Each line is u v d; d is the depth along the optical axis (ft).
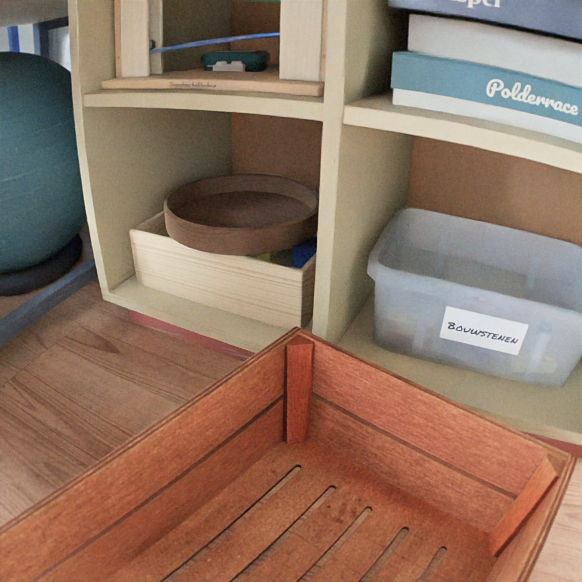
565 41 1.160
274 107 1.411
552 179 2.145
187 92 1.532
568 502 1.434
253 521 1.430
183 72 1.817
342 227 1.590
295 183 2.355
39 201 2.177
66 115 2.196
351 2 1.170
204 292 2.100
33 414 1.778
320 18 1.370
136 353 2.178
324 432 1.687
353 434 1.586
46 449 1.626
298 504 1.496
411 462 1.457
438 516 1.437
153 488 1.223
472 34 1.312
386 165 1.961
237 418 1.443
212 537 1.365
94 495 1.038
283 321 1.979
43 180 2.143
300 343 1.506
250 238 1.868
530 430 1.545
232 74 1.683
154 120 2.176
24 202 2.110
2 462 1.529
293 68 1.499
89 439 1.702
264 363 1.453
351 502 1.504
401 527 1.407
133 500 1.168
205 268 2.027
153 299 2.167
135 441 1.128
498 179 2.285
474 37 1.314
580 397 1.617
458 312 1.638
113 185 2.052
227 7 2.388
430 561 1.282
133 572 1.215
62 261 2.724
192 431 1.280
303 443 1.736
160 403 1.908
